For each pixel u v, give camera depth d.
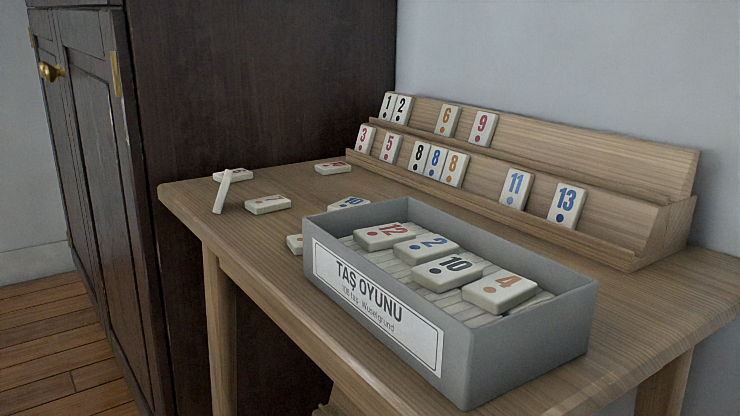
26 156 1.627
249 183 0.663
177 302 0.737
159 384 0.761
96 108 0.785
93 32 0.689
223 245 0.491
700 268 0.458
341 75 0.787
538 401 0.295
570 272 0.337
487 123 0.618
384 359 0.329
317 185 0.660
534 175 0.540
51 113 1.335
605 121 0.572
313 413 0.843
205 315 0.768
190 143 0.686
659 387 0.490
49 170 1.673
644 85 0.532
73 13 0.788
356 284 0.359
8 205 1.635
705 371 0.533
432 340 0.297
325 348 0.351
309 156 0.794
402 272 0.369
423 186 0.640
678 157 0.463
